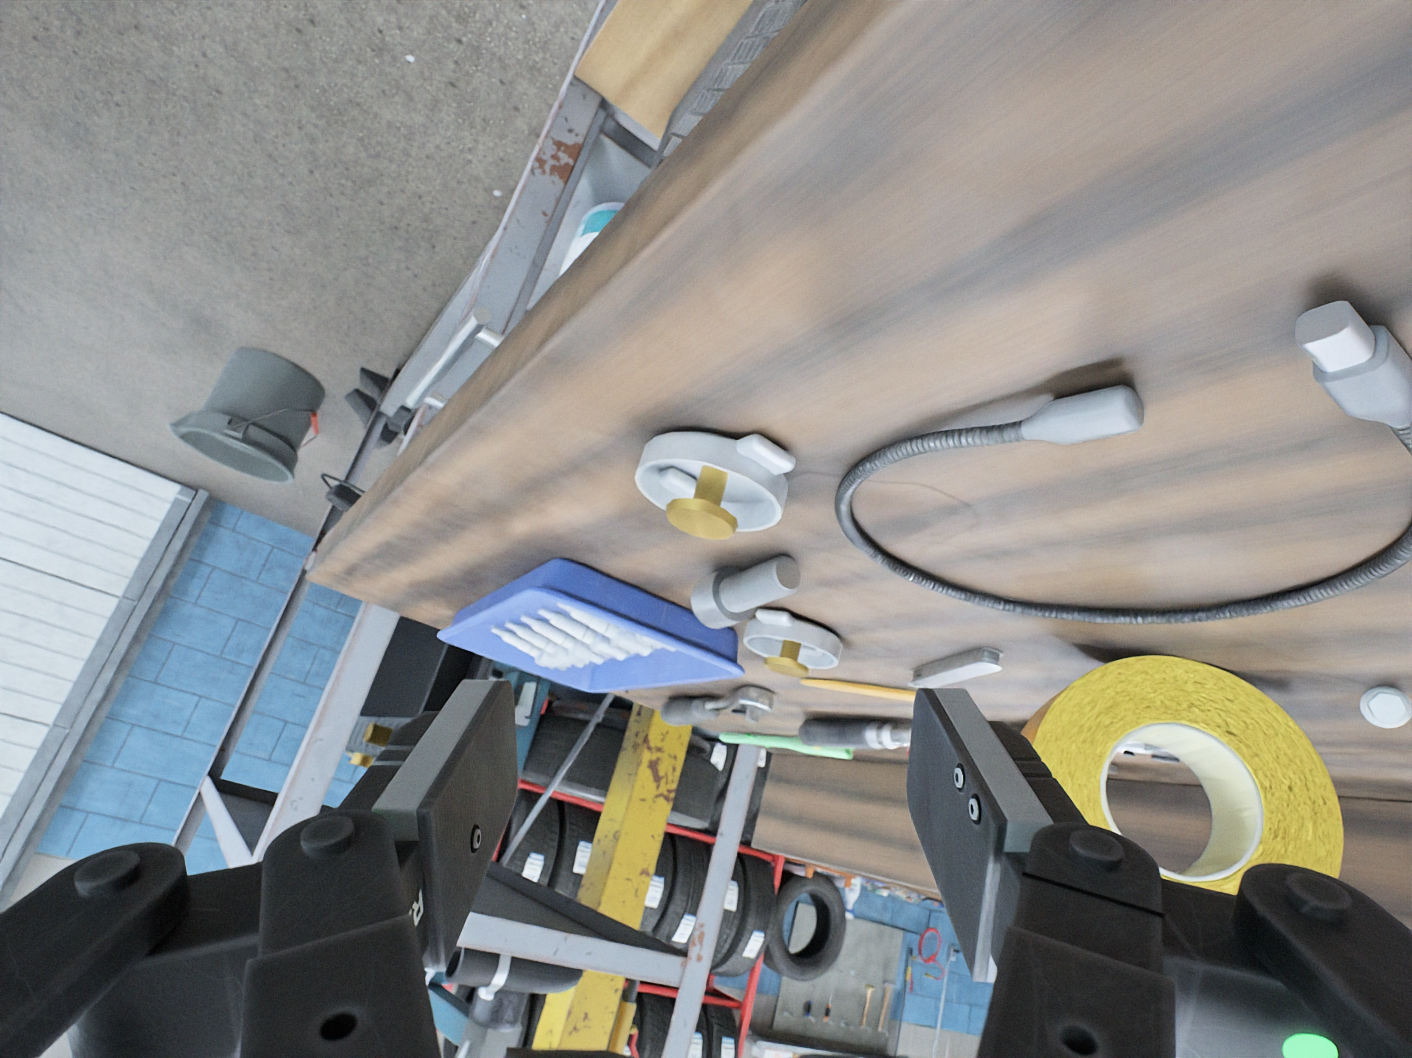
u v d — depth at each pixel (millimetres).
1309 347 181
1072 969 62
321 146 1534
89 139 1697
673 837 4634
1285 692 406
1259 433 230
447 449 397
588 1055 62
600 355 282
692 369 275
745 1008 4634
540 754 2615
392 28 1249
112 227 1995
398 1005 58
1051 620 399
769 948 5009
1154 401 229
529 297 1042
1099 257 188
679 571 478
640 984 4371
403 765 100
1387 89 139
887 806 875
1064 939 72
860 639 509
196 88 1478
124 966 72
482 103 1338
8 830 3491
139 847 82
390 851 82
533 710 2675
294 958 62
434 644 1539
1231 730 384
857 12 162
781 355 255
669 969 1005
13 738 3548
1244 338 199
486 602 632
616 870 1574
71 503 3791
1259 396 216
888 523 346
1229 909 83
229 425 2288
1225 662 391
